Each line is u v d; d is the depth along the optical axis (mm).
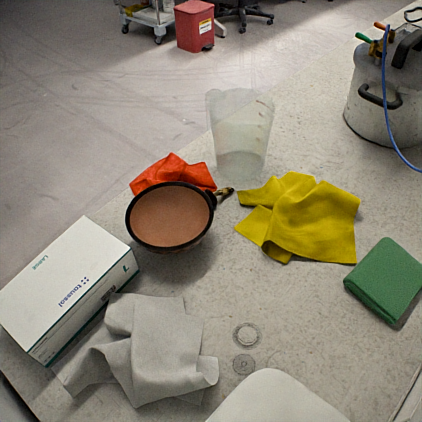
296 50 2955
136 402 464
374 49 700
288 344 543
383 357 531
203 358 517
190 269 614
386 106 673
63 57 2898
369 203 708
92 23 3323
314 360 529
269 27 3230
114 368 470
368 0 3870
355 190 727
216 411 292
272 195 694
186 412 483
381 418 479
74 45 3031
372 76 693
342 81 971
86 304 523
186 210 648
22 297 500
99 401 486
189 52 2893
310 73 989
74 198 1934
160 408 485
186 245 567
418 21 1299
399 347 540
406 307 554
